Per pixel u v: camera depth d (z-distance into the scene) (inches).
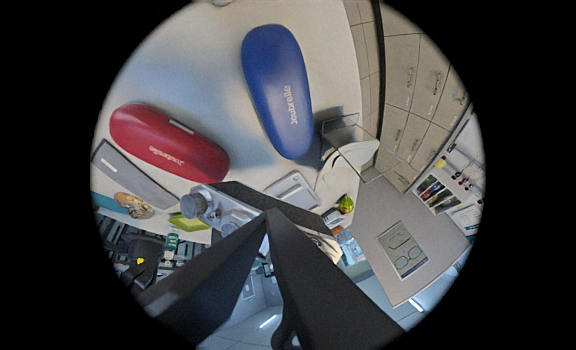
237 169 7.27
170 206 6.92
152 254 8.50
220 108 4.46
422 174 32.96
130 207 5.25
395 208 53.28
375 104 38.69
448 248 25.31
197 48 2.42
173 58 2.25
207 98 3.93
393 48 17.01
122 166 3.38
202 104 4.01
